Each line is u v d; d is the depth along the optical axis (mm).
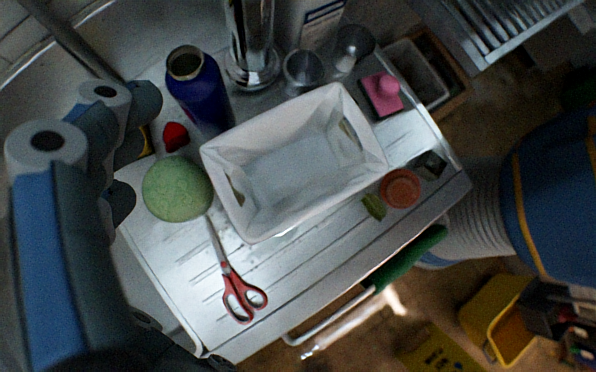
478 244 882
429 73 1251
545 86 1637
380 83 507
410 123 570
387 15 1044
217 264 504
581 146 453
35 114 402
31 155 63
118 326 50
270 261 514
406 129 567
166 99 528
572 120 485
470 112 1532
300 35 473
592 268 472
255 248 517
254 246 517
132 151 150
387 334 1359
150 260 496
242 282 496
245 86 508
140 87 122
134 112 117
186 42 530
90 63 393
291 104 397
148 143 485
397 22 1180
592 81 1301
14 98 339
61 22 297
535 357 1428
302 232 527
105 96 101
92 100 96
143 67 513
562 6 491
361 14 916
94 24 345
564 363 1401
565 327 924
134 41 435
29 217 56
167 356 125
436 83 1250
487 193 790
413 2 460
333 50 539
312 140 518
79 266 52
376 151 403
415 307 1386
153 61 517
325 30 497
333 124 472
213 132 467
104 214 143
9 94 325
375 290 589
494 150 1524
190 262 503
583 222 475
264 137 430
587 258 482
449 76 1486
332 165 517
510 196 667
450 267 1425
